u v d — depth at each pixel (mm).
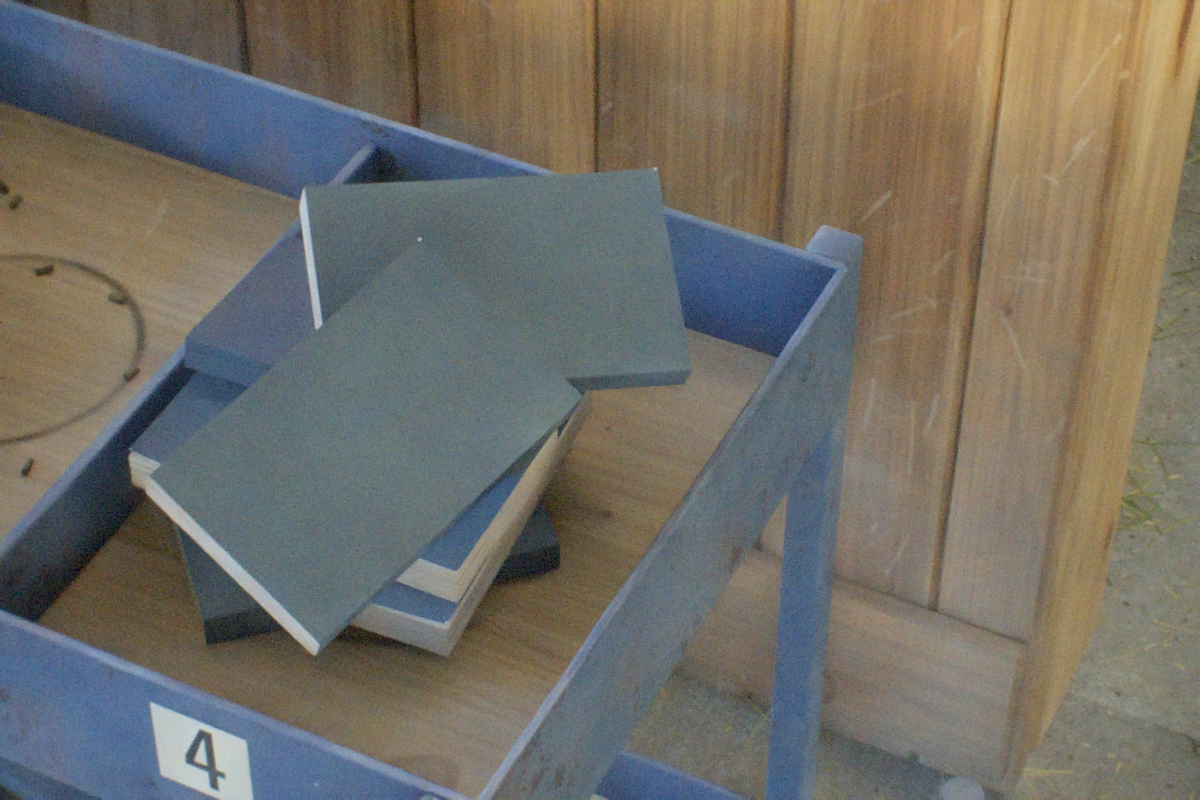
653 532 1433
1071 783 2167
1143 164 1826
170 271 1579
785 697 1714
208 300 1562
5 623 1283
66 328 1543
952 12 1716
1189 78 1882
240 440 1302
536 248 1397
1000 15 1701
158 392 1422
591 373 1376
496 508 1357
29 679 1303
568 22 1860
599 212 1412
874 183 1827
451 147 1545
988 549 1986
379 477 1310
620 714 1344
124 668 1262
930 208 1818
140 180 1639
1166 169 1911
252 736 1248
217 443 1299
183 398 1405
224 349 1393
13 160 1652
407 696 1351
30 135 1669
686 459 1472
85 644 1273
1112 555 2346
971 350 1878
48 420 1489
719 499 1384
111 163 1650
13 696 1319
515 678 1360
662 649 1375
